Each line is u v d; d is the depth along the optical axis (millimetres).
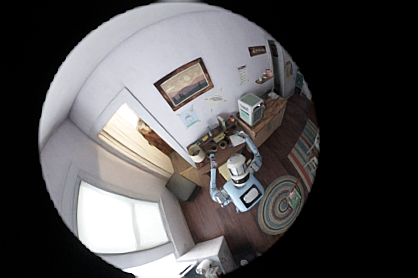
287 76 1023
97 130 929
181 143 1549
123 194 968
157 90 920
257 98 1023
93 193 630
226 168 1514
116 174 1082
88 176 664
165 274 256
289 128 1326
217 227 1274
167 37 547
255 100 1029
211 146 1480
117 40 357
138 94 882
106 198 739
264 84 1173
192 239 1287
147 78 801
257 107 1010
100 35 160
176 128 1328
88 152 821
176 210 1704
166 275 237
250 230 888
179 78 887
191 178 2212
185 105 1137
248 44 627
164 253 659
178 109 1148
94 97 694
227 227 1179
